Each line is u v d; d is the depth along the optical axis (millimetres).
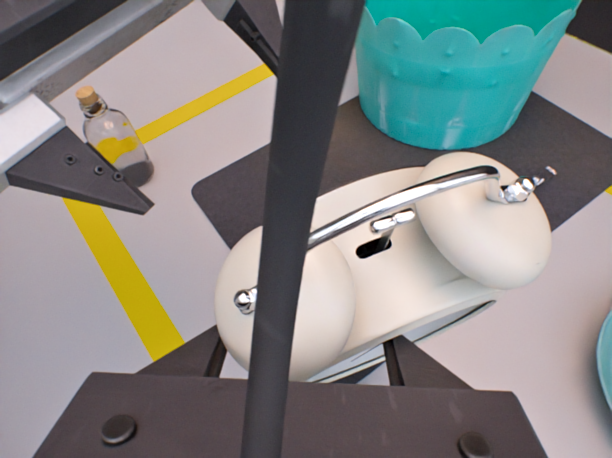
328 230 91
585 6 466
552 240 346
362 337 128
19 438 289
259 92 478
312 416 83
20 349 326
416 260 136
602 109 425
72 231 386
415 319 127
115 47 135
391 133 412
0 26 94
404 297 130
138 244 373
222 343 137
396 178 144
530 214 122
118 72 520
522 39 304
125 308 339
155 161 429
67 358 319
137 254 367
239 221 375
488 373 291
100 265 363
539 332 305
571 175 377
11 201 413
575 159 387
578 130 407
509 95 354
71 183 117
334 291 110
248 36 158
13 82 109
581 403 277
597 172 377
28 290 355
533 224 120
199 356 127
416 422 82
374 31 335
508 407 86
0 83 108
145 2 130
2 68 103
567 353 295
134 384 89
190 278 350
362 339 128
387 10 444
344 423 81
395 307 129
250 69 503
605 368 277
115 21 125
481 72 326
